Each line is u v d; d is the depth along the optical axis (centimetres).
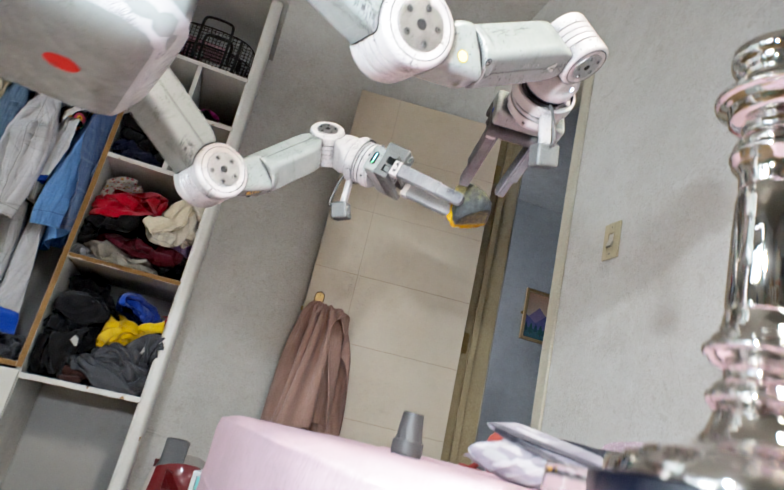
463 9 333.3
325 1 54.4
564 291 219.6
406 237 293.7
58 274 220.4
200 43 278.6
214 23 293.4
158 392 249.1
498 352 506.7
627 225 197.2
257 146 302.6
